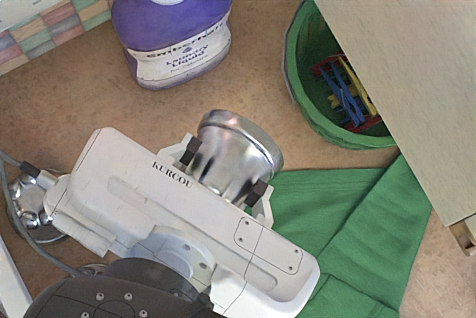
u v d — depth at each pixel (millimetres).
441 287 953
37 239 935
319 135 979
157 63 898
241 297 652
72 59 989
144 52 845
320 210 963
